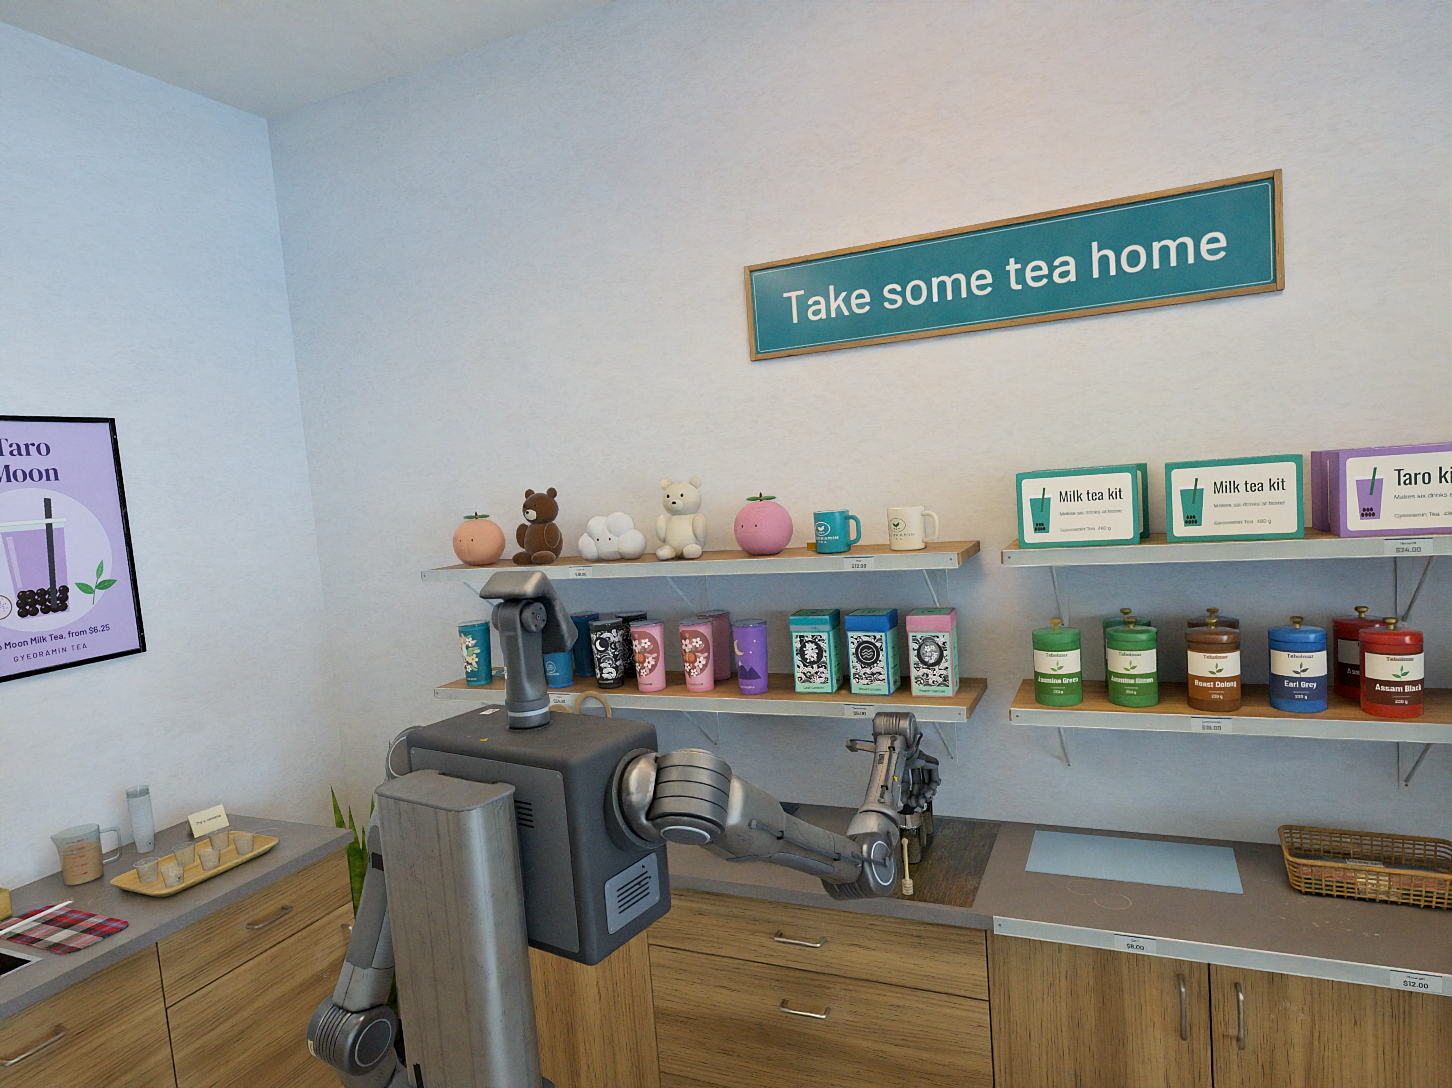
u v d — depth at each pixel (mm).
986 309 1985
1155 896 1701
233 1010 2032
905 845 1778
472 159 2505
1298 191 1734
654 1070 2071
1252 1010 1536
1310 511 1785
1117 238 1863
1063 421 1954
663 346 2329
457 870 1150
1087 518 1749
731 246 2221
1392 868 1694
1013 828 2057
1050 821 2062
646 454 2385
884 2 2008
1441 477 1514
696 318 2282
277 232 2824
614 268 2361
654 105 2263
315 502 2903
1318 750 1826
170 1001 1903
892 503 2129
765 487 2257
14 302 2153
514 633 1316
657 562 2105
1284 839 1737
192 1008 1945
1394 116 1661
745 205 2194
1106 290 1883
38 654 2166
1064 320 1930
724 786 1228
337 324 2778
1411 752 1758
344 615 2907
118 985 1808
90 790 2270
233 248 2684
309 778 2863
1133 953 1606
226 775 2606
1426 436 1695
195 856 2208
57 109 2254
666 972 2026
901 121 2022
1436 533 1526
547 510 2335
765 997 1928
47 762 2183
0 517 2104
